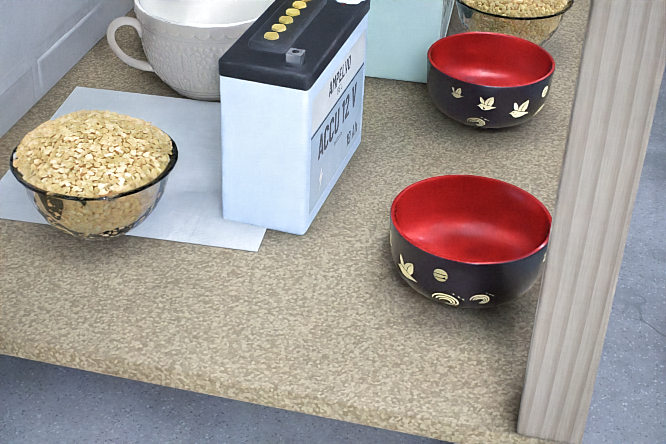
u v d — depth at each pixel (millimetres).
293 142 925
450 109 1123
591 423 1023
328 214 1004
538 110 1132
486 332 873
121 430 993
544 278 707
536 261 862
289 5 990
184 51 1113
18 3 1102
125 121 947
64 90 1184
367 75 1238
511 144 1124
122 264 929
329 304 895
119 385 1041
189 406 1021
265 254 949
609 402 1047
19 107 1138
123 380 1047
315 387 812
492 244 951
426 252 849
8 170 1044
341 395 806
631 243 1271
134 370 831
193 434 992
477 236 958
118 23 1130
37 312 872
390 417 796
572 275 701
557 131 1150
